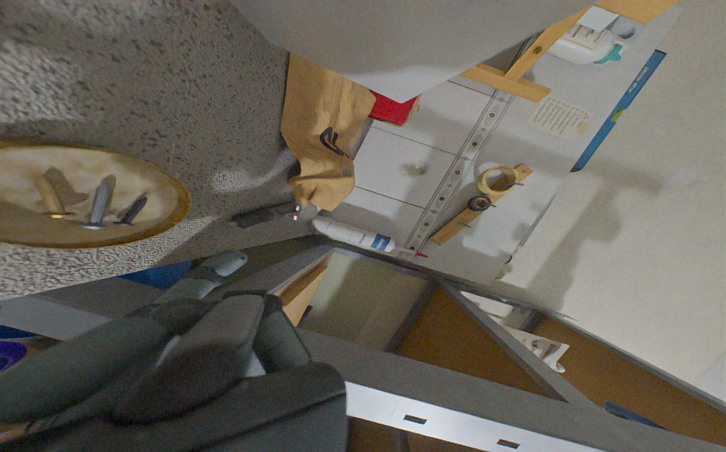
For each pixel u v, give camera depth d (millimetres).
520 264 526
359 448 454
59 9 54
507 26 56
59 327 100
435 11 58
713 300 543
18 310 98
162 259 121
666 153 473
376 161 413
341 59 106
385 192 425
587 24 271
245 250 523
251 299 75
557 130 408
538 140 412
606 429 131
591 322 557
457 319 365
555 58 385
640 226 506
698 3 418
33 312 98
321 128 211
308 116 175
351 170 290
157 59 76
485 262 462
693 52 435
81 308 99
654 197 493
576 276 532
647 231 508
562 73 389
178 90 86
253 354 91
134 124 79
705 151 472
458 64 79
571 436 116
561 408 138
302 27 88
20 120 56
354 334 567
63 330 100
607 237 512
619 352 343
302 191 257
